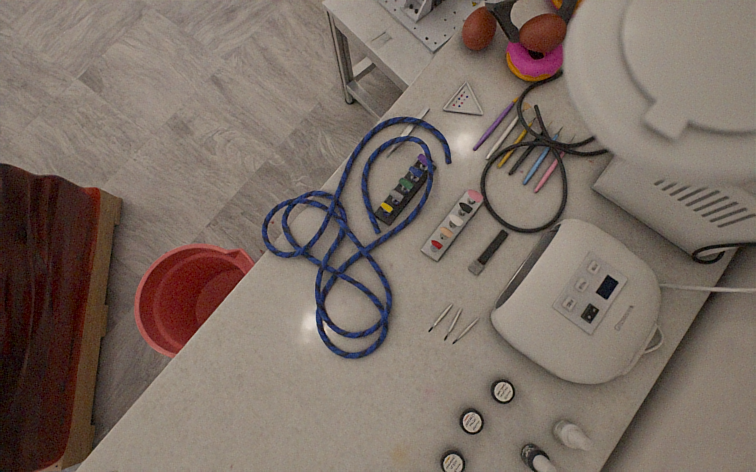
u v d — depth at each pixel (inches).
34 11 65.95
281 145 60.57
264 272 26.21
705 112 10.24
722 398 20.46
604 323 21.83
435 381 24.69
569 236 23.18
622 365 22.47
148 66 63.61
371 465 23.74
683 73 10.48
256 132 61.05
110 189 59.36
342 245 26.53
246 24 65.06
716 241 23.56
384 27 43.10
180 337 47.92
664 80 10.44
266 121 61.42
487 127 28.21
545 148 27.57
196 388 24.74
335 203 26.37
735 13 10.84
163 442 24.12
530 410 24.29
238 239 57.58
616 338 21.84
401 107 28.60
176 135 61.07
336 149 60.35
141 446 24.09
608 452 23.76
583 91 10.99
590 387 24.53
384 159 27.78
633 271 22.57
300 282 26.05
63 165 60.22
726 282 26.40
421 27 42.61
